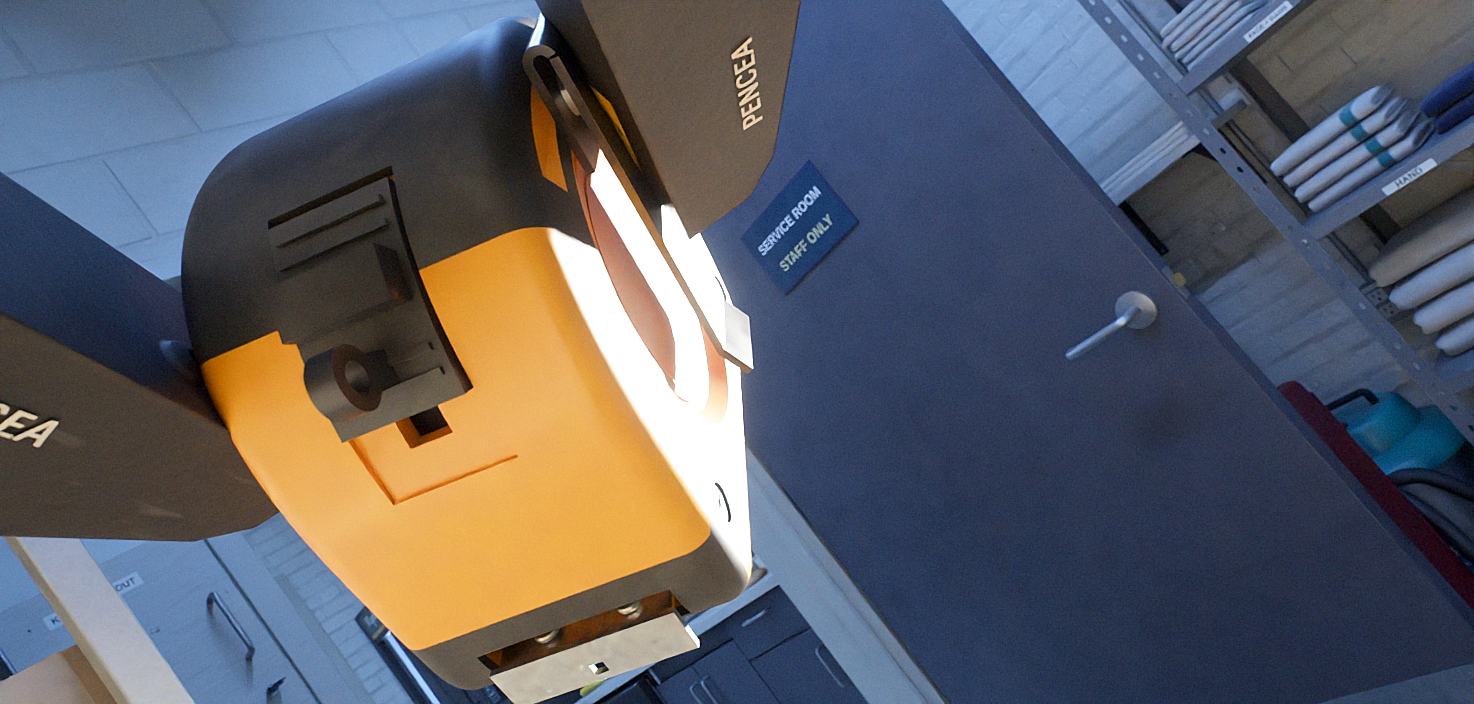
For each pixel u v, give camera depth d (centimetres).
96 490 11.0
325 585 489.2
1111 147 265.7
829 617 254.3
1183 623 191.2
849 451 225.5
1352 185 203.5
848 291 208.5
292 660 173.7
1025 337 187.8
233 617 162.0
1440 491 213.4
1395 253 205.5
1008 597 214.0
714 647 354.9
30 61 205.7
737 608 329.6
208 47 228.9
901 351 206.1
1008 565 210.7
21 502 10.5
